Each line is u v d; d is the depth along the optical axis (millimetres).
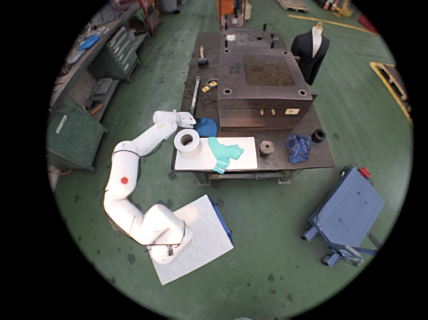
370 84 2421
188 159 924
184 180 1574
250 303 1045
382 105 2167
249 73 833
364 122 1972
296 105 791
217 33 1693
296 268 1177
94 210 1376
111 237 1264
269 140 992
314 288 1079
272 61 897
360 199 1293
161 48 2817
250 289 1104
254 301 1053
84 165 1414
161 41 2967
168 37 3047
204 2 4281
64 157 1163
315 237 1301
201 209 823
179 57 2632
